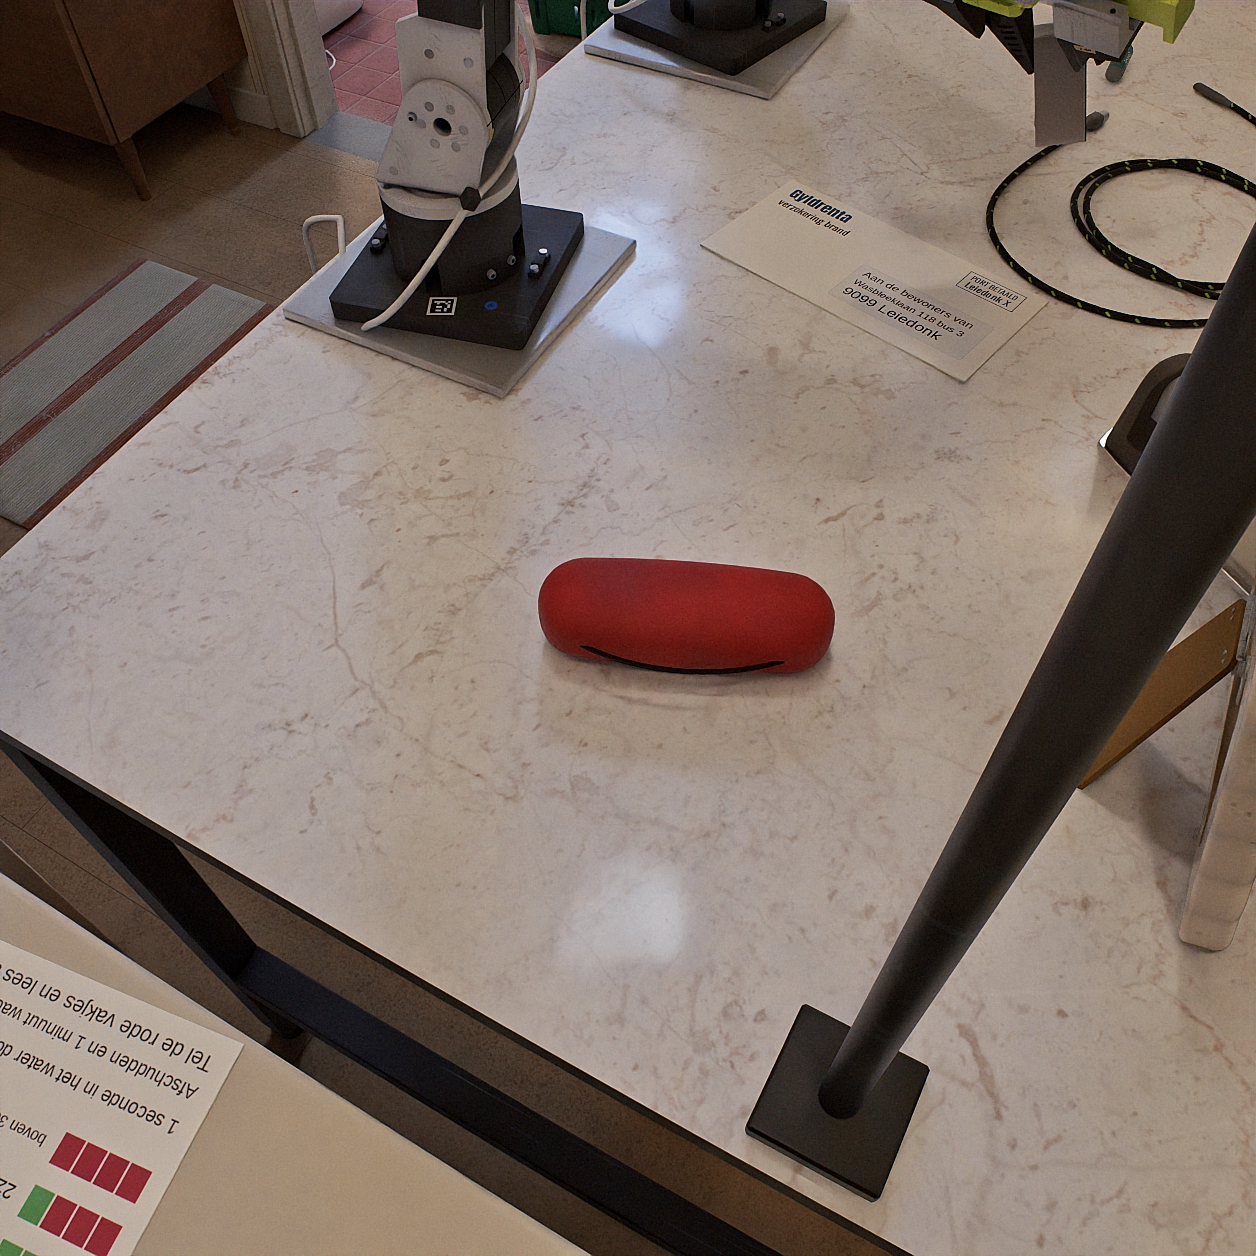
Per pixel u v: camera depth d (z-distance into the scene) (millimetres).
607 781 567
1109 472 686
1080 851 539
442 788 566
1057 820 549
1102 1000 497
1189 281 788
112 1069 333
